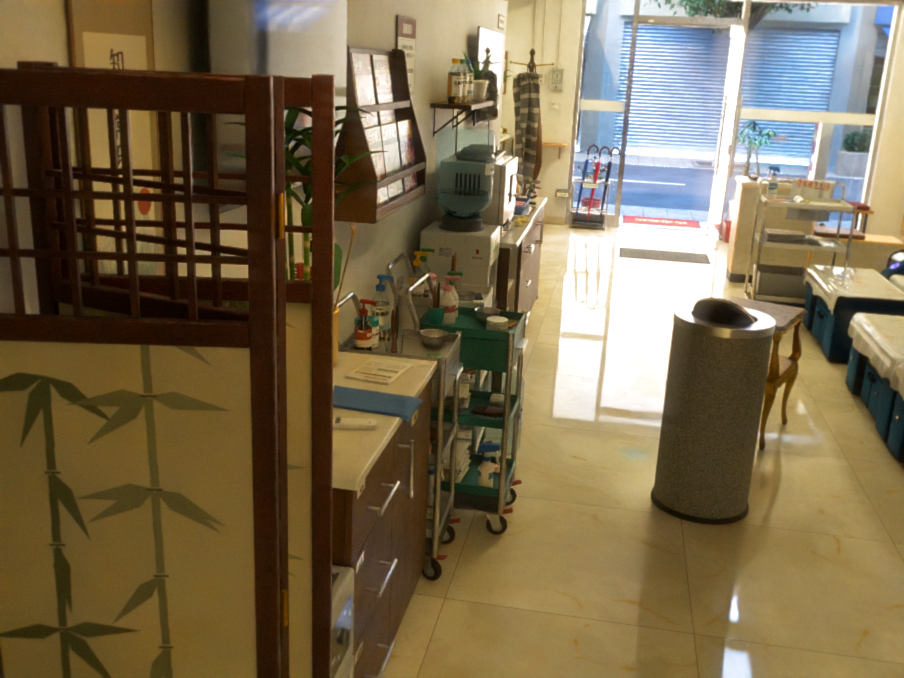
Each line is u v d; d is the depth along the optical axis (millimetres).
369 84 3157
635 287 7414
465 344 3193
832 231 7594
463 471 3481
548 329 6104
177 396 1257
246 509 1313
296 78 1372
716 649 2780
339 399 2435
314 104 1383
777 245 6439
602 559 3262
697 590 3093
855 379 5032
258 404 1257
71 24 1495
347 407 2384
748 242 7638
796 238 6432
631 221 10648
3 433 1262
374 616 2339
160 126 1388
